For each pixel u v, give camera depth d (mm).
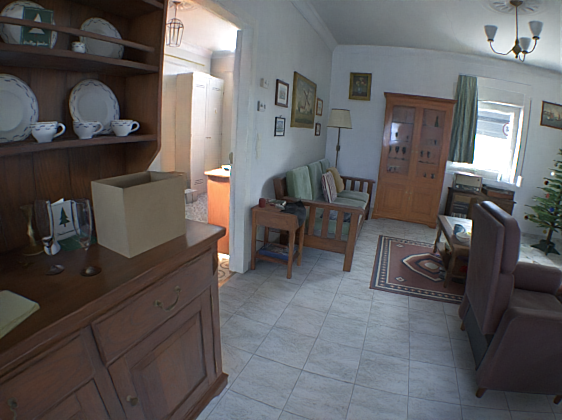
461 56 3651
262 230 2842
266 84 2315
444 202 4331
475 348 1392
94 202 829
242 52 2087
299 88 3127
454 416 1118
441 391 1292
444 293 2299
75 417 542
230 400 1260
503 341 1077
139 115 1089
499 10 2007
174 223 966
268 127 2591
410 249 3265
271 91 2520
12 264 656
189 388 1052
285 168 3176
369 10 2776
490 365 1124
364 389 1354
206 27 3702
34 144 626
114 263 759
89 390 588
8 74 628
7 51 490
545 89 3265
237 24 1926
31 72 698
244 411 1202
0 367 356
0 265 600
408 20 2859
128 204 772
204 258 1029
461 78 3678
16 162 720
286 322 1925
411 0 2341
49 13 596
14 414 365
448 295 2265
